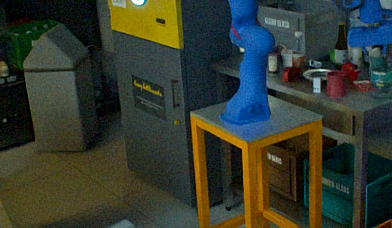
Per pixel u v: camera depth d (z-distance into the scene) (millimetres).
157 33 3424
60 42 4395
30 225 3671
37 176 4268
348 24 3364
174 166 3661
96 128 4809
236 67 3285
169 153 3667
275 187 3473
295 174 3304
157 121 3679
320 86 2852
